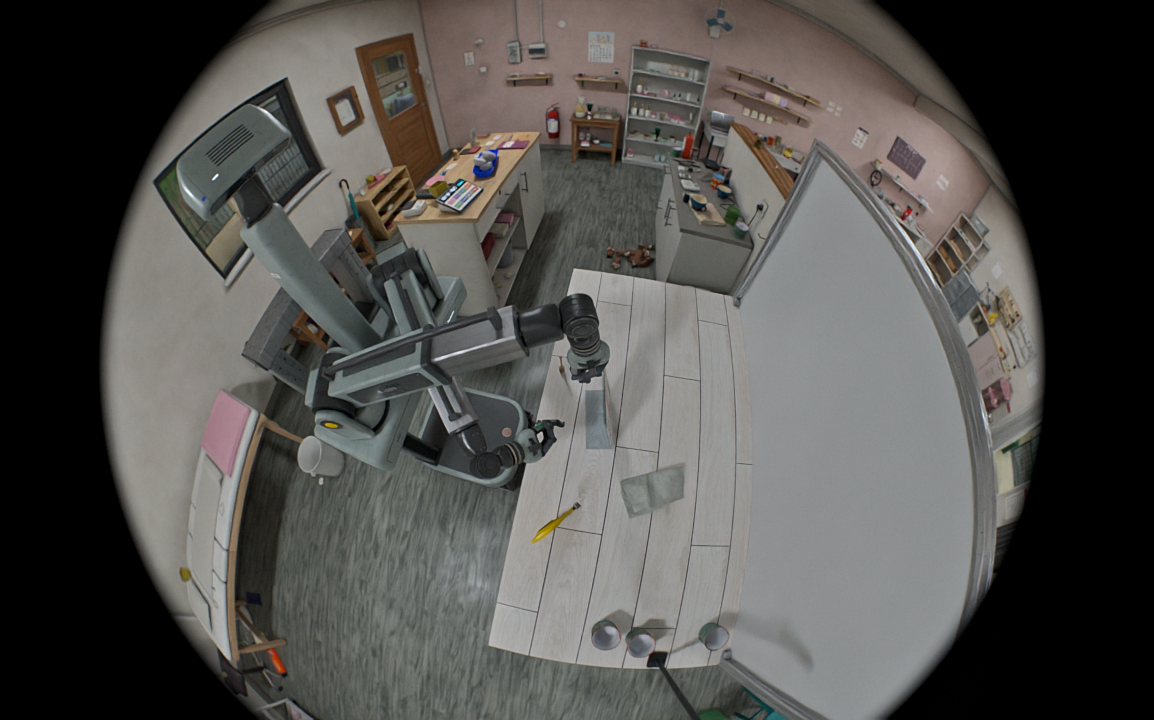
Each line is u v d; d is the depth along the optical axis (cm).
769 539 69.2
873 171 216.8
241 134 16.6
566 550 81.9
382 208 253.5
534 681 102.8
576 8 170.5
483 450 63.8
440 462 139.5
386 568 130.7
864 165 223.2
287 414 173.9
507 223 195.2
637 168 329.3
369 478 156.8
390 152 248.8
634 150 336.6
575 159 339.6
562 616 71.3
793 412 74.9
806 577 47.1
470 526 147.5
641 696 95.9
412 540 141.0
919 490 25.0
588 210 277.6
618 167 328.8
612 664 62.4
